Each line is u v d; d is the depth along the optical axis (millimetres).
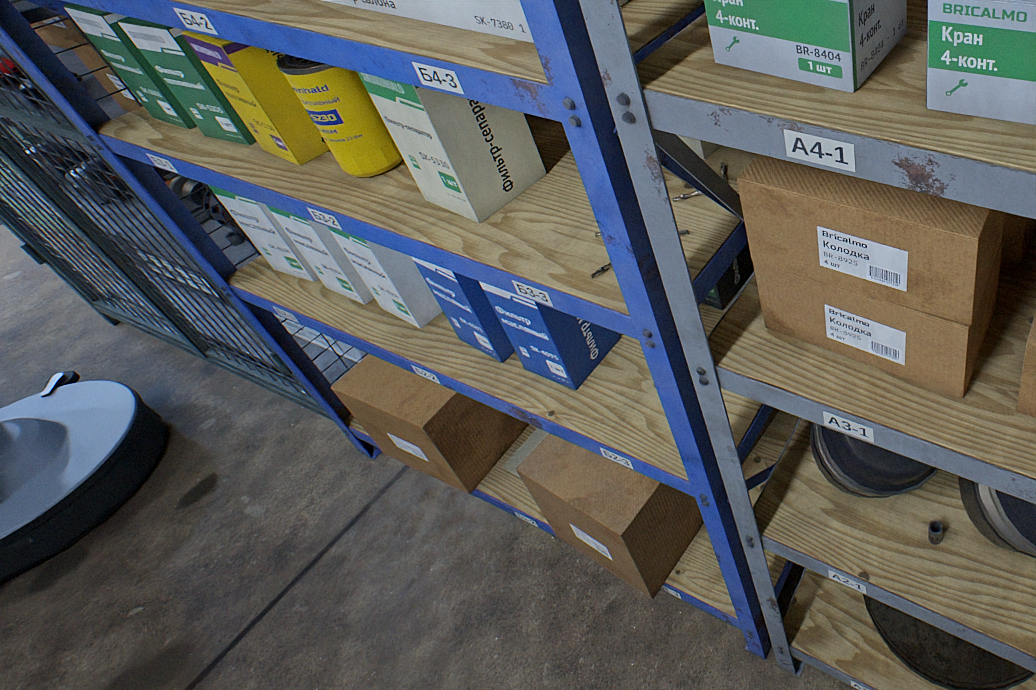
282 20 792
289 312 1392
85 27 1146
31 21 1214
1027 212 512
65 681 1464
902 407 775
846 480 955
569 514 1349
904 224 668
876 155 539
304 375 1662
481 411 1584
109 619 1554
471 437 1571
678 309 778
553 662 1444
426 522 1687
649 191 675
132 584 1610
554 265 919
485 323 1207
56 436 1737
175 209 1372
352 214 1018
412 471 1794
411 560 1618
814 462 1171
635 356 1266
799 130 556
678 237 700
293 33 782
